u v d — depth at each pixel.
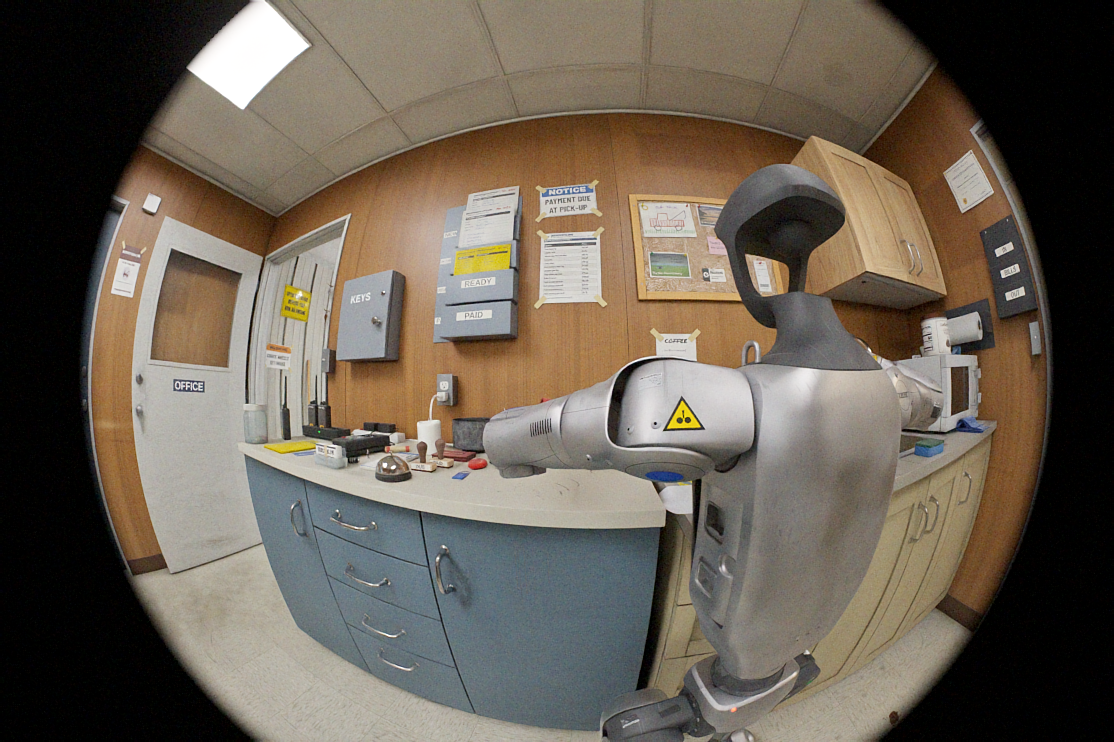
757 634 0.129
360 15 0.302
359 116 0.869
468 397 1.056
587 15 0.537
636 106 1.041
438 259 1.113
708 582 0.202
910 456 0.383
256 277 1.244
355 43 0.436
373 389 1.112
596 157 1.067
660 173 1.030
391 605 0.501
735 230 0.229
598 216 1.046
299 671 0.359
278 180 1.036
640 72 0.824
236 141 0.534
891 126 0.468
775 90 0.711
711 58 0.661
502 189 1.098
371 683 0.494
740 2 0.310
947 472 0.295
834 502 0.130
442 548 0.487
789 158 0.960
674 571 0.436
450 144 1.169
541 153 1.098
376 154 1.189
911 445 0.521
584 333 1.022
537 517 0.453
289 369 1.696
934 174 0.347
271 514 0.571
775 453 0.144
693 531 0.238
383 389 1.105
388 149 1.179
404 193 1.174
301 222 1.294
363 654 0.505
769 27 0.377
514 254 1.019
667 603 0.444
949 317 0.520
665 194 1.021
